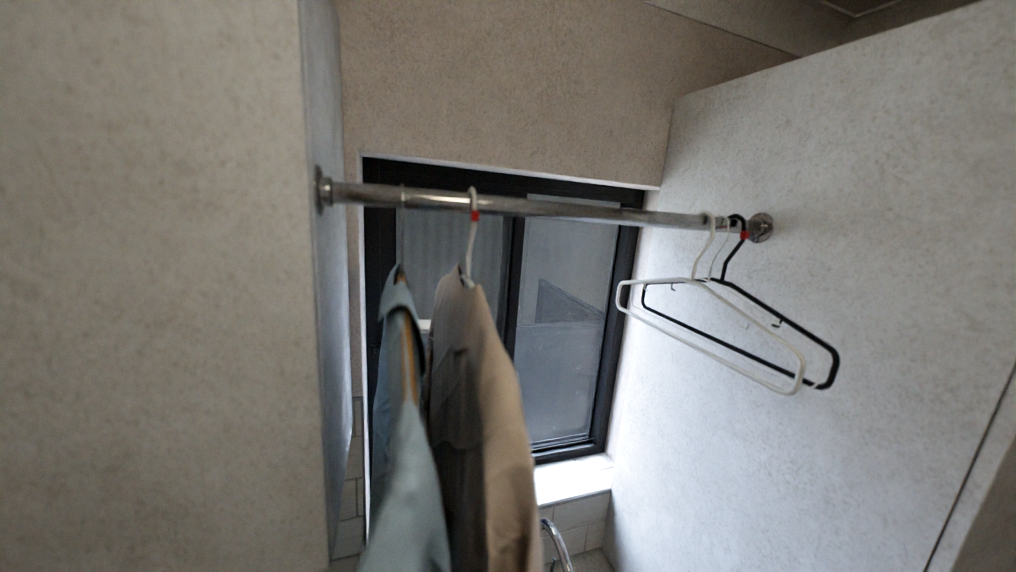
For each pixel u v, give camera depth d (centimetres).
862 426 53.0
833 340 56.4
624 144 85.8
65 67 28.9
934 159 45.9
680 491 86.4
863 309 52.8
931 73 46.1
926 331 46.7
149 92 30.9
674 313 87.8
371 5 62.3
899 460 49.2
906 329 48.5
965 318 43.5
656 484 94.1
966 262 43.4
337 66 58.0
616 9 77.2
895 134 49.4
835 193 56.1
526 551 31.9
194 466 39.5
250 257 36.4
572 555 115.0
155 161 32.1
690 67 86.9
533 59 73.8
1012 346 40.2
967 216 43.3
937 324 45.7
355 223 69.9
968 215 43.2
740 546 71.6
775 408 65.0
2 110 28.3
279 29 32.8
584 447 126.7
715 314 76.8
